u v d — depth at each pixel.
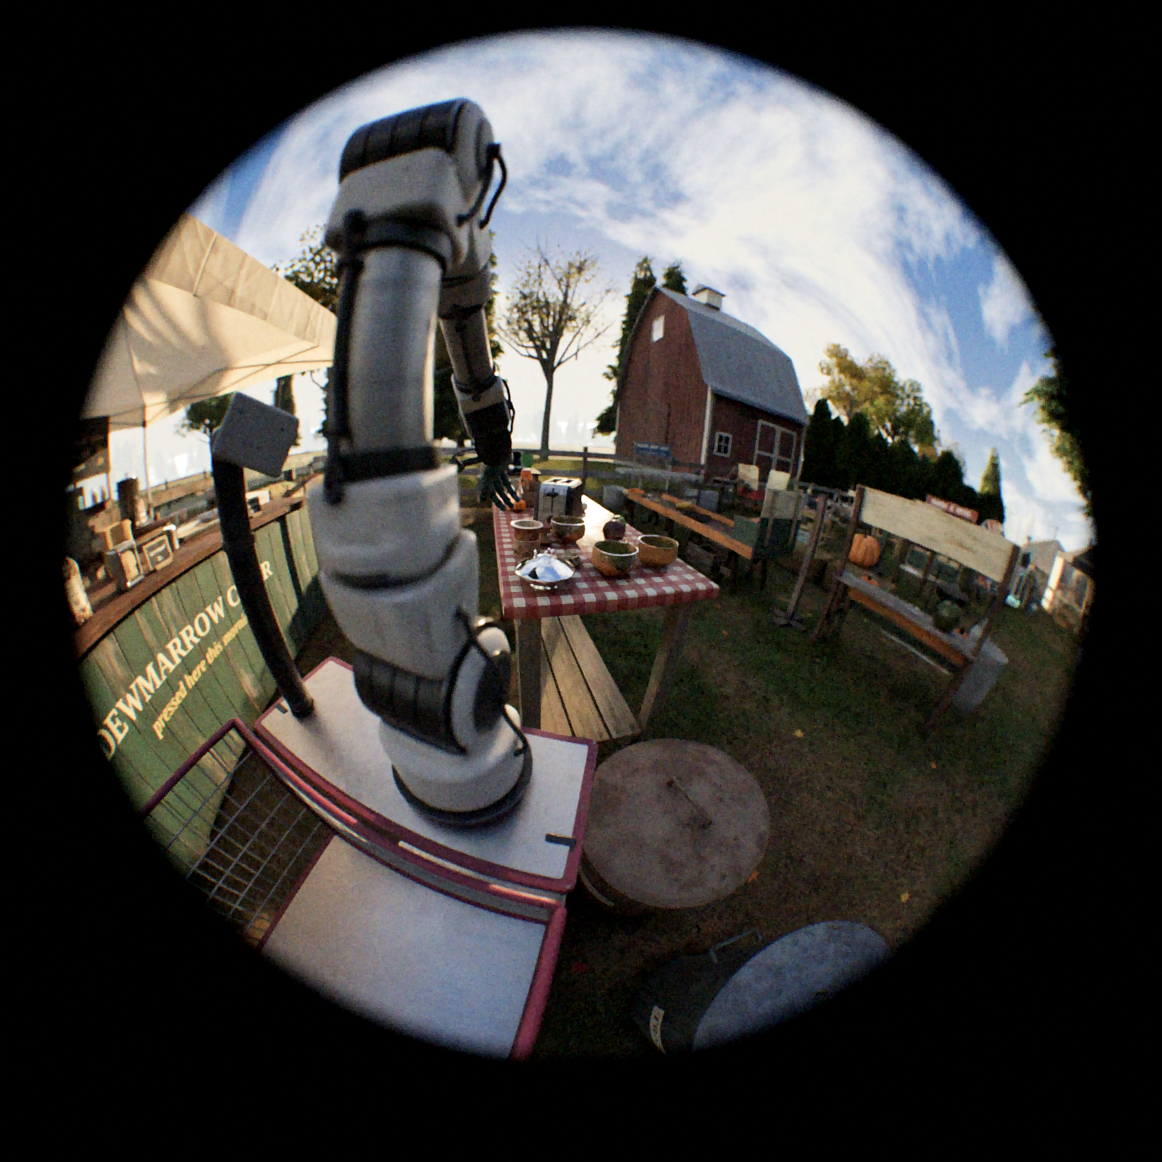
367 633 0.160
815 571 3.025
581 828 0.247
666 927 0.417
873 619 1.703
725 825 0.377
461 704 0.187
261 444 0.185
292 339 1.229
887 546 5.599
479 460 0.492
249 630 0.890
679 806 0.427
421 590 0.152
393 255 0.095
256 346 1.079
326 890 0.182
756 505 7.287
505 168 0.103
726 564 2.853
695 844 0.348
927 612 2.242
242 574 0.217
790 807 0.778
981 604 2.264
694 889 0.272
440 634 0.173
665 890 0.279
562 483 1.166
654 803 0.439
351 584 0.146
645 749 0.594
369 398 0.122
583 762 0.338
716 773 0.504
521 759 0.279
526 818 0.253
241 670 0.768
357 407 0.121
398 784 0.232
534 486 1.543
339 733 0.296
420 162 0.060
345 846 0.297
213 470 0.165
